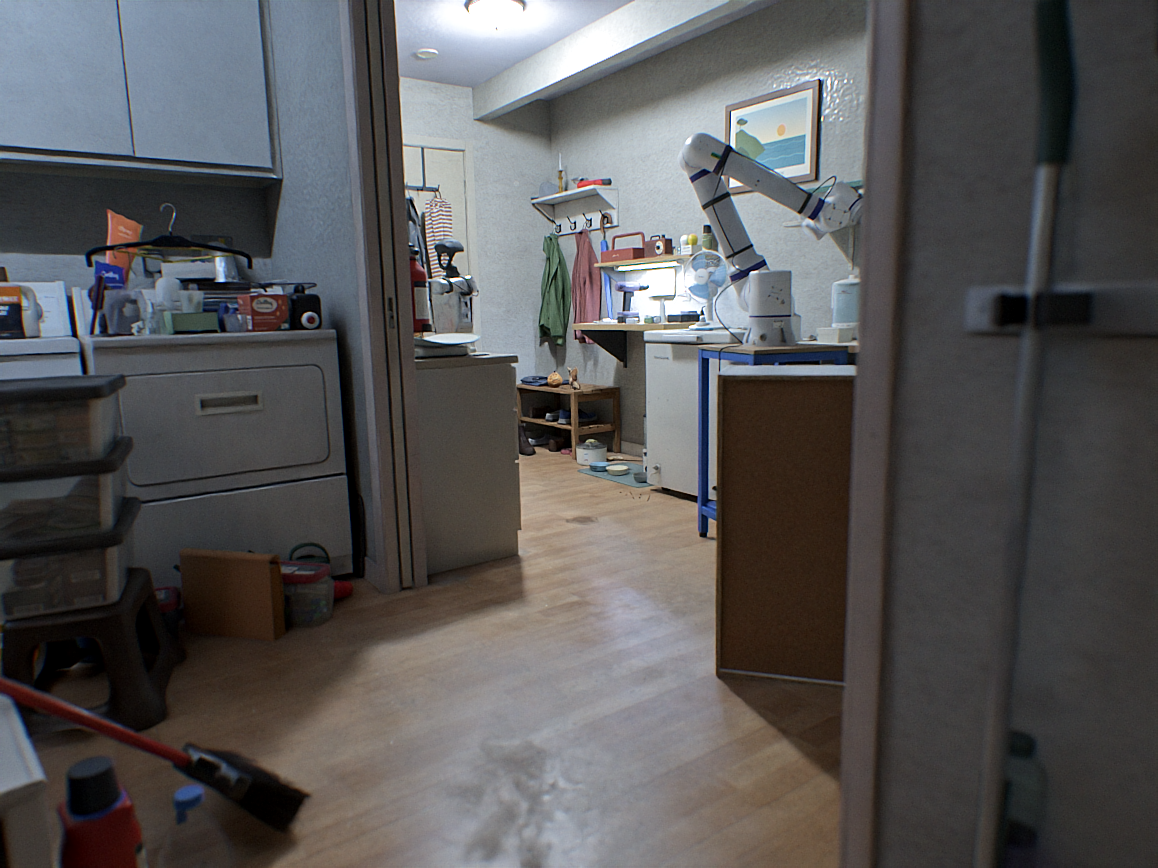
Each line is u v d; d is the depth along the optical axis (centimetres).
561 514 367.7
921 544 100.0
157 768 167.8
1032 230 78.0
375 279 252.4
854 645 109.2
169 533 244.5
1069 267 82.3
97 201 308.6
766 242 400.5
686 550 308.6
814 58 364.9
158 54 286.4
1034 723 90.6
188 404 244.0
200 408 245.9
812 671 196.8
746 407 191.1
